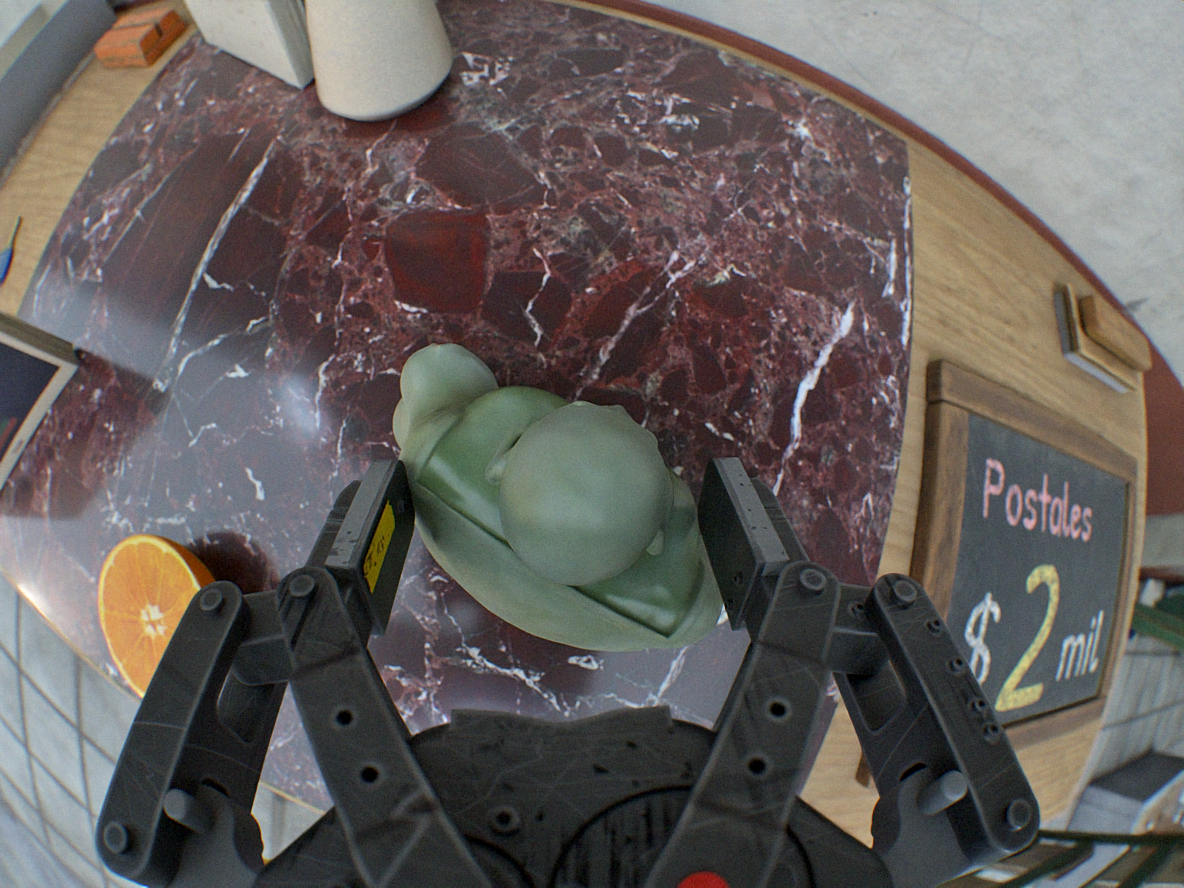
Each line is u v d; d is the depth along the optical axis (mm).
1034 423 212
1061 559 207
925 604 73
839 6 193
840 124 245
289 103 202
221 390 174
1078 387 245
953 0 150
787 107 240
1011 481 208
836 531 197
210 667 55
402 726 65
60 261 167
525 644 173
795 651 67
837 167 236
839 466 202
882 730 66
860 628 75
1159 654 1263
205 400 172
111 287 172
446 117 210
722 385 201
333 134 202
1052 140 193
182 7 214
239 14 155
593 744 56
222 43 196
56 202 173
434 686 166
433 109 210
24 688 657
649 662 178
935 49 188
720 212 218
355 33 147
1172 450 388
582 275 202
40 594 135
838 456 203
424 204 200
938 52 189
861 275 223
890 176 242
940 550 189
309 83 206
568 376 194
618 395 195
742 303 210
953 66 192
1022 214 262
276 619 71
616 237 208
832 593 77
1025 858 373
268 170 194
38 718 647
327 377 181
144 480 161
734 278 212
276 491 171
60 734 664
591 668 175
